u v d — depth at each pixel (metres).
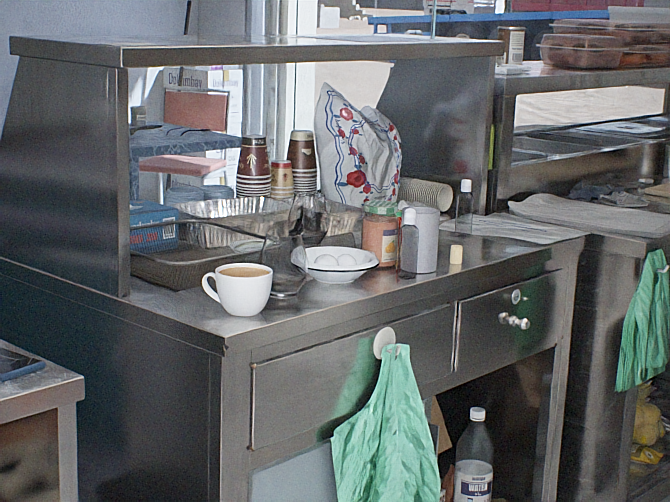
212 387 1.713
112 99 1.777
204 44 1.905
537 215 2.638
